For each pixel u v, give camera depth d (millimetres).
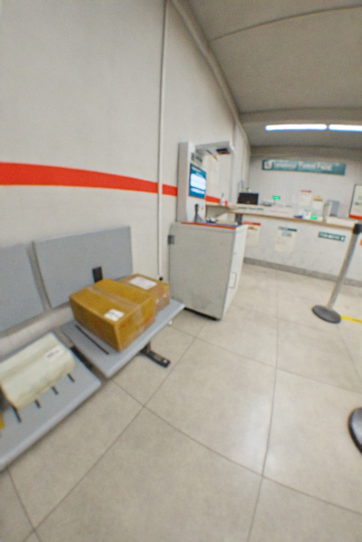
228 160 2336
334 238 1970
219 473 406
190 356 986
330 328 1156
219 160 1988
